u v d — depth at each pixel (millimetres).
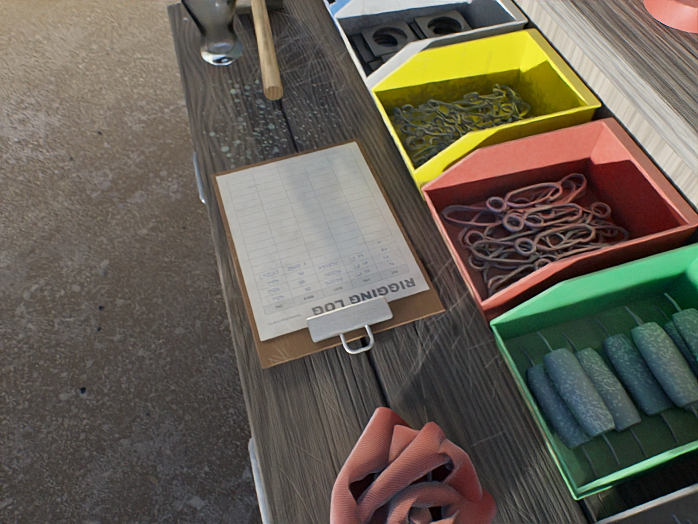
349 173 777
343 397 593
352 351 616
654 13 424
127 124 2183
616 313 640
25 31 2570
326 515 526
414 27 940
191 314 1680
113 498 1379
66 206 1940
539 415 518
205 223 1885
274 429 574
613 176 695
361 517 502
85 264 1795
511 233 710
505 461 552
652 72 388
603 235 691
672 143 371
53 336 1645
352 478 510
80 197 1964
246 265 689
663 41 409
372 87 819
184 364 1586
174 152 2087
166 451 1444
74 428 1483
